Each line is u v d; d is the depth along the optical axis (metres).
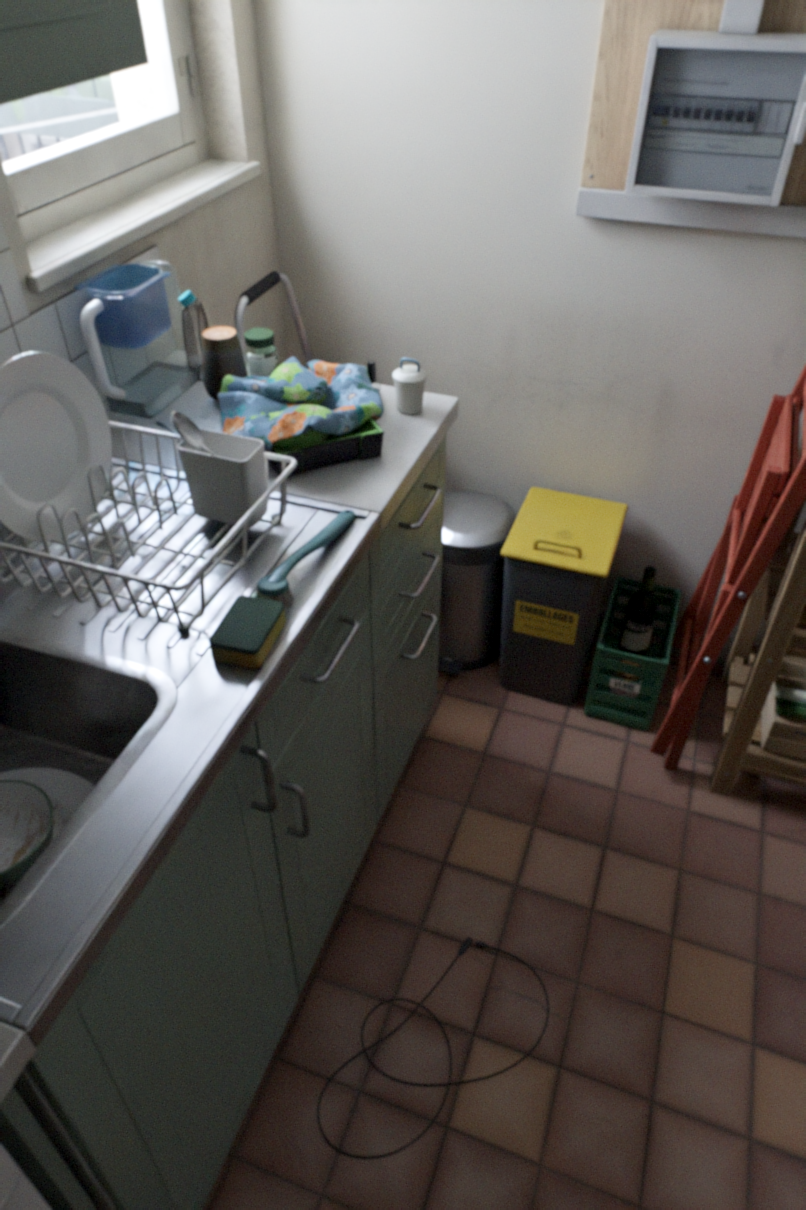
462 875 1.834
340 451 1.377
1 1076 0.695
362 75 1.752
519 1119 1.480
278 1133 1.463
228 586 1.160
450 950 1.707
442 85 1.713
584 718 2.178
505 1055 1.558
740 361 1.837
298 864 1.355
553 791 2.003
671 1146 1.452
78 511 1.232
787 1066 1.549
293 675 1.152
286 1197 1.394
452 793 1.997
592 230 1.779
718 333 1.818
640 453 2.043
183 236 1.680
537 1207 1.386
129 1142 0.998
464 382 2.087
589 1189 1.405
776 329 1.775
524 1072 1.536
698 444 1.981
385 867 1.848
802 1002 1.636
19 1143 0.837
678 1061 1.553
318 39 1.740
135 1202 1.053
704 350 1.848
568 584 1.952
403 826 1.927
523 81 1.661
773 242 1.682
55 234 1.467
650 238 1.751
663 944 1.719
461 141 1.762
